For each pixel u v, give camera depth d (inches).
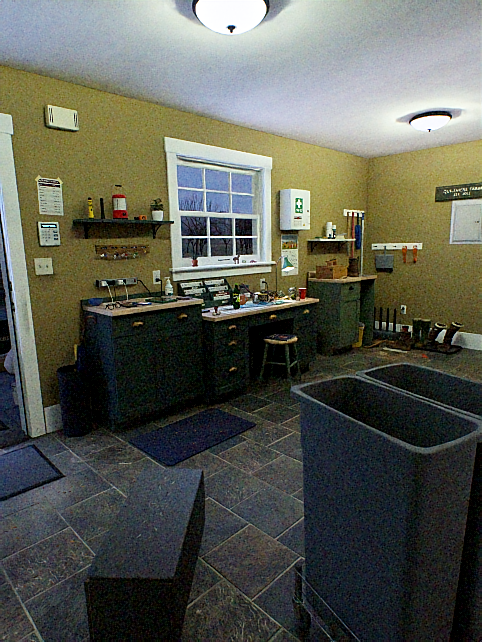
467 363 176.09
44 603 61.54
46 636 56.33
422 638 41.33
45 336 114.81
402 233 215.45
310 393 52.70
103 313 111.09
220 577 65.74
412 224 211.10
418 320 206.29
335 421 44.82
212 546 72.48
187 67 103.45
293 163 179.58
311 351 167.74
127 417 115.53
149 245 134.44
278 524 77.80
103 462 101.37
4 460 102.60
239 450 105.94
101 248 122.38
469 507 44.90
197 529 69.86
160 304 118.95
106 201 122.47
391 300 225.13
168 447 107.60
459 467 38.62
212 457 102.70
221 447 107.61
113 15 79.47
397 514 38.97
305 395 48.81
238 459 101.55
